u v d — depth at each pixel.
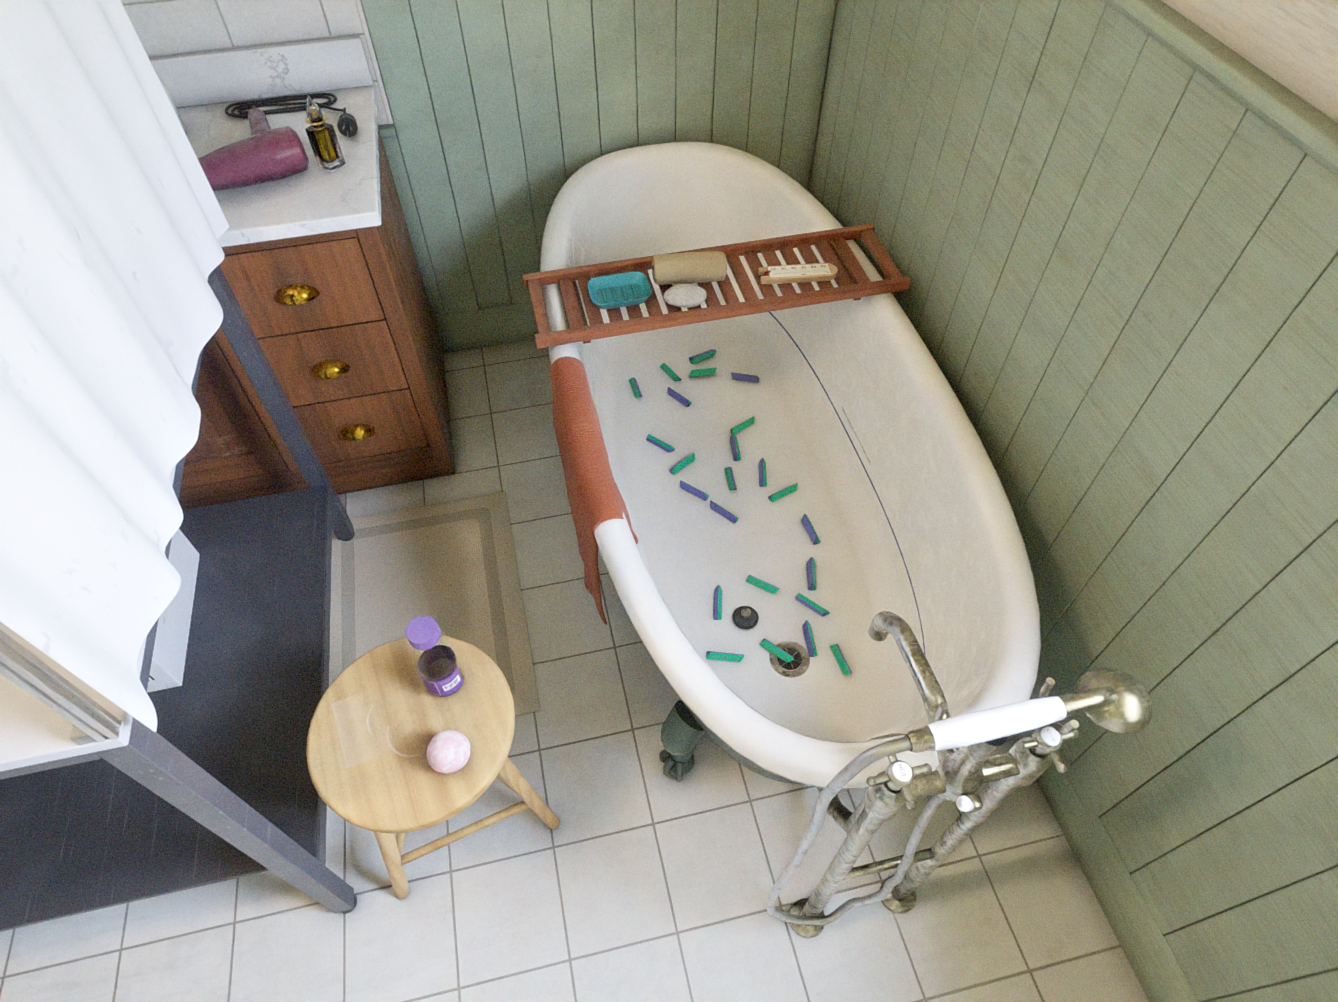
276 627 1.652
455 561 2.006
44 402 0.809
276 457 2.001
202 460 1.964
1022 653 1.194
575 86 1.956
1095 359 1.290
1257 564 1.061
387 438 2.034
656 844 1.612
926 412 1.538
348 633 1.889
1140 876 1.417
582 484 1.400
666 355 2.213
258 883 1.576
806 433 2.033
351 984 1.472
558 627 1.907
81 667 0.761
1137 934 1.441
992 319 1.548
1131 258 1.178
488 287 2.340
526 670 1.829
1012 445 1.559
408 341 1.821
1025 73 1.329
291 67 1.771
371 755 1.255
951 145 1.576
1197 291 1.075
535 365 2.442
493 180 2.094
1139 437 1.227
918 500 1.597
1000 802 1.079
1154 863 1.374
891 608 1.708
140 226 1.066
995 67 1.401
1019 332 1.472
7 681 0.895
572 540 2.056
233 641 1.634
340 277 1.661
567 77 1.936
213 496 2.056
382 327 1.777
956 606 1.433
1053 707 0.846
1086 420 1.338
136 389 0.989
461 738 1.222
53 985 1.476
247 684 1.577
